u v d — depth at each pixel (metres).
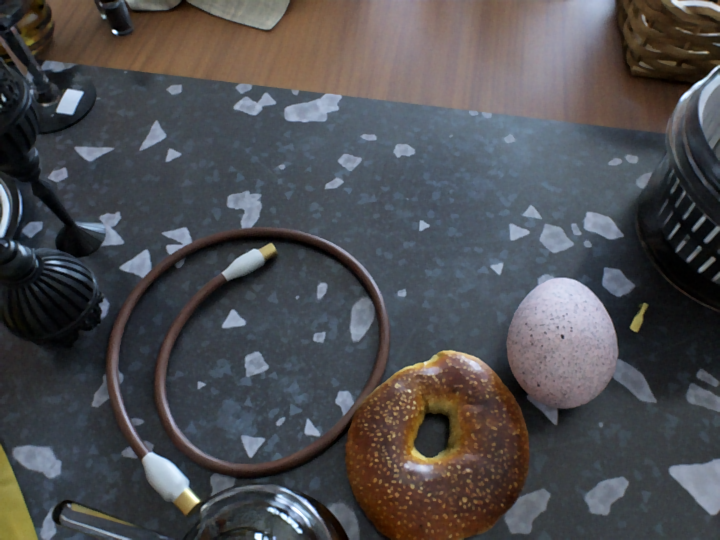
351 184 0.411
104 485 0.303
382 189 0.408
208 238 0.378
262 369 0.337
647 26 0.435
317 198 0.404
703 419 0.321
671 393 0.329
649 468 0.308
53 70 0.475
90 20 0.512
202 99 0.456
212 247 0.382
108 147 0.430
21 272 0.292
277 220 0.394
